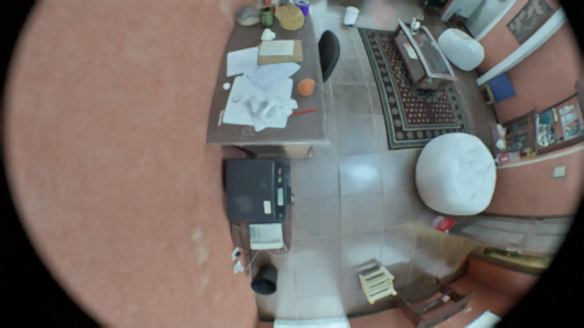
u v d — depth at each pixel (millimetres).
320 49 1128
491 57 1470
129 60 316
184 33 564
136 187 341
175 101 571
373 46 1977
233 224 949
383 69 1850
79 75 159
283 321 894
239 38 1040
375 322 677
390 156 1523
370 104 1704
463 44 1534
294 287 1103
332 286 1094
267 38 1012
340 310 949
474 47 1484
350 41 2008
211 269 590
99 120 237
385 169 1484
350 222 1335
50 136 90
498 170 1015
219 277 626
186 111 650
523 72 882
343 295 1039
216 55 906
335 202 1404
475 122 1611
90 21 137
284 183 911
